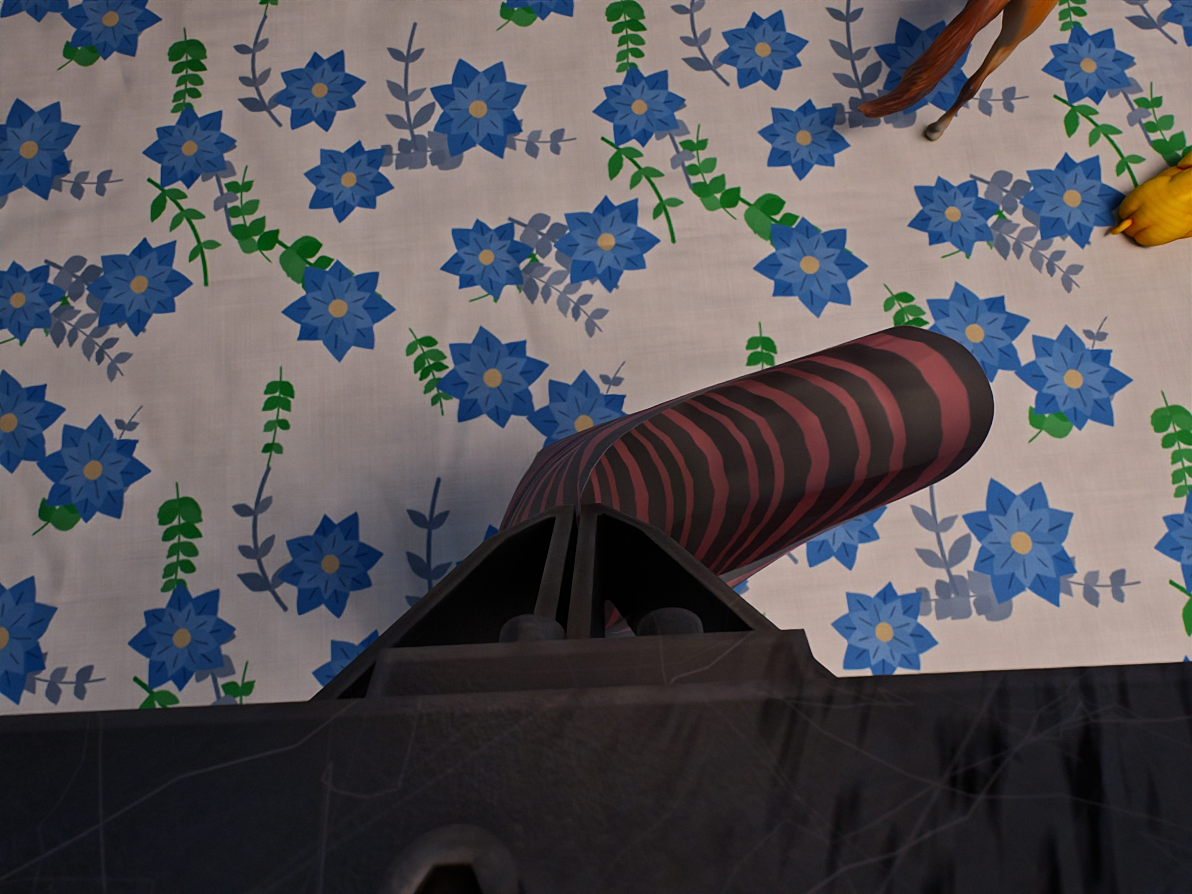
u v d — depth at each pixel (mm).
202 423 410
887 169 433
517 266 425
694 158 437
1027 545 390
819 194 431
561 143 440
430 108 446
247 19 460
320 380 414
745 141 438
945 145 436
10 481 406
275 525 399
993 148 435
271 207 435
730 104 443
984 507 395
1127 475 397
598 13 457
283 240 431
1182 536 390
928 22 452
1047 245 423
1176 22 449
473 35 455
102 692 383
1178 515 392
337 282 425
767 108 442
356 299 423
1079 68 444
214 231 432
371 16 459
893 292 419
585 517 90
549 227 430
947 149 435
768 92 444
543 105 445
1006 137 436
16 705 383
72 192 439
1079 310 415
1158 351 410
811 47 450
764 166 435
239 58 454
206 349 419
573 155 438
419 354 416
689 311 418
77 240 433
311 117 446
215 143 444
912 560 390
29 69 455
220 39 457
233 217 434
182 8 462
